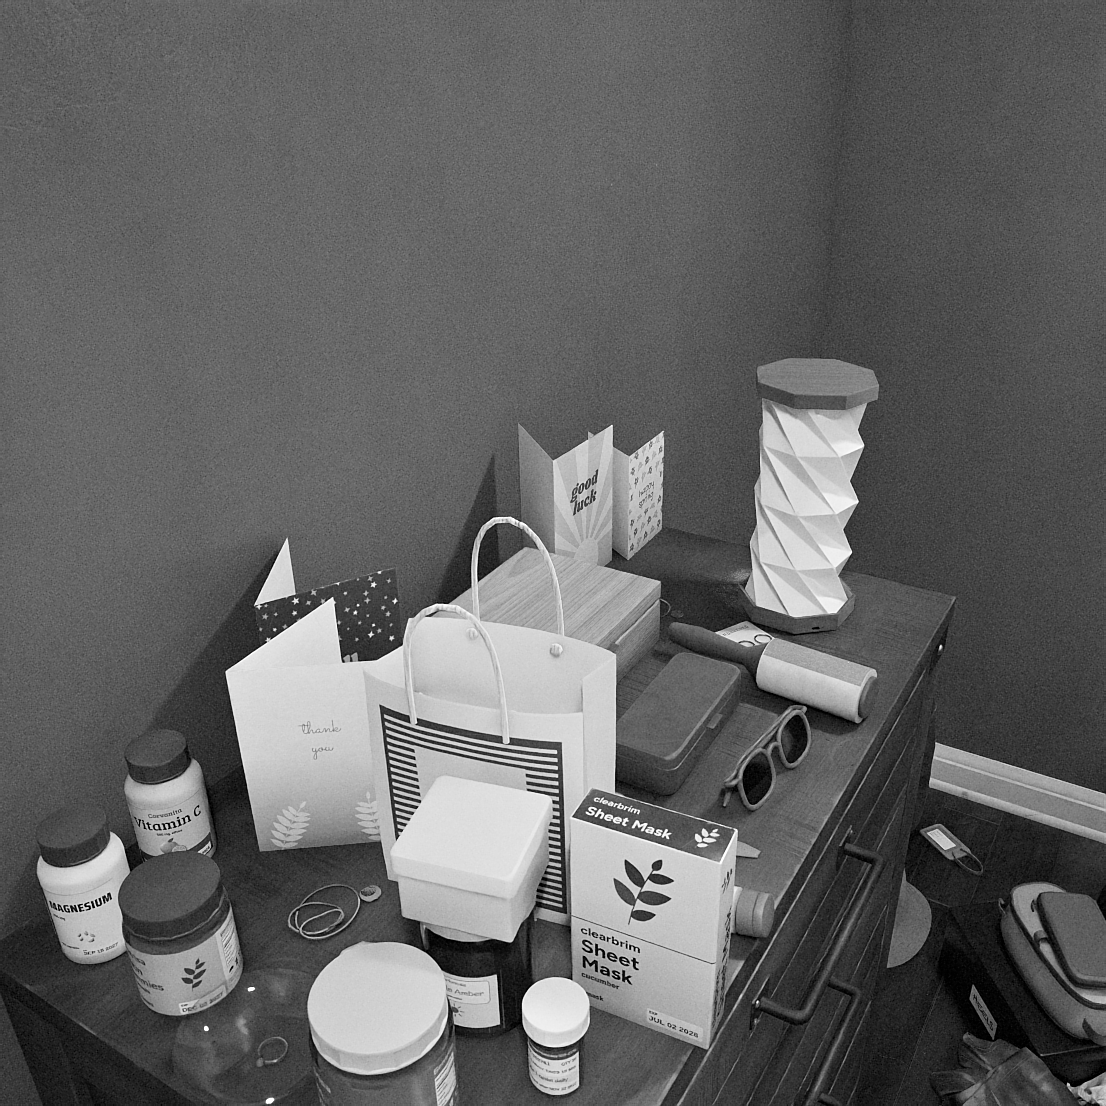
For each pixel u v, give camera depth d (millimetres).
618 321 1493
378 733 793
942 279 2102
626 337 1524
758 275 1893
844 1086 1448
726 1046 825
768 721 1044
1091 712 2292
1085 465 2099
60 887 753
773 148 1822
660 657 1148
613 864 682
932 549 2337
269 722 839
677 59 1467
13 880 847
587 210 1357
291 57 899
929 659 1227
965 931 1956
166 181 824
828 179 2090
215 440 925
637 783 954
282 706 834
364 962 657
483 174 1159
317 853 893
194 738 983
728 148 1670
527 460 1266
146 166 805
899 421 2263
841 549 1176
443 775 732
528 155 1222
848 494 1145
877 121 2049
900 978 2055
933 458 2255
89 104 755
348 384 1053
